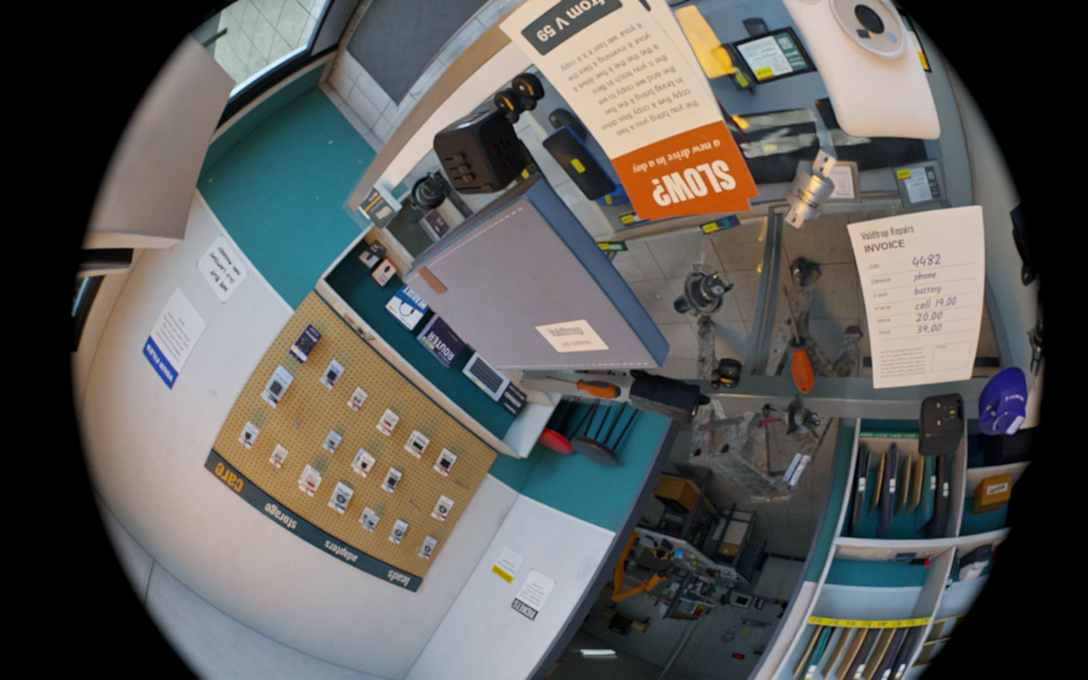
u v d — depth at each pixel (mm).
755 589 4773
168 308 900
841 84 98
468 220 414
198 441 1027
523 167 302
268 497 1271
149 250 745
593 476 2196
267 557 1210
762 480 1067
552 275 376
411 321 1781
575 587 1704
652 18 143
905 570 675
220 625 700
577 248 337
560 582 1775
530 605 1748
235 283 1211
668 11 134
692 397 457
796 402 373
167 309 895
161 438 832
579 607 1592
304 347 1447
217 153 933
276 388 1307
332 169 1530
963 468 556
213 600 813
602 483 2120
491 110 262
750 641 4311
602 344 436
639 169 254
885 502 851
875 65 70
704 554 3126
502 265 404
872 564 840
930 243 141
